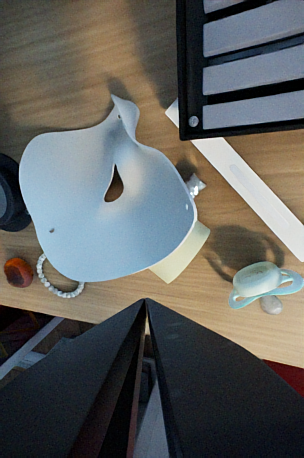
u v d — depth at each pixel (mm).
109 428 60
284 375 498
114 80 184
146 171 157
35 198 211
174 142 183
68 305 283
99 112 197
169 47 165
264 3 118
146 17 164
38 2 188
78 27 182
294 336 196
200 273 208
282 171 163
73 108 204
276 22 98
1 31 206
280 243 178
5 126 235
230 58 119
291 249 160
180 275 216
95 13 175
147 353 1510
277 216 156
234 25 103
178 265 152
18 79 214
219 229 191
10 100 224
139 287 237
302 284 154
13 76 215
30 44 200
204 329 59
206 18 111
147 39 168
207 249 199
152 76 174
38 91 211
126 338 61
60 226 203
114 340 58
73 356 51
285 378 491
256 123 113
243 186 159
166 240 144
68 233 198
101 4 172
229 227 187
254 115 110
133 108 167
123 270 169
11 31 203
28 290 301
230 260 195
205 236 158
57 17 186
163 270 158
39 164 215
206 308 217
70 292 275
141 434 1010
